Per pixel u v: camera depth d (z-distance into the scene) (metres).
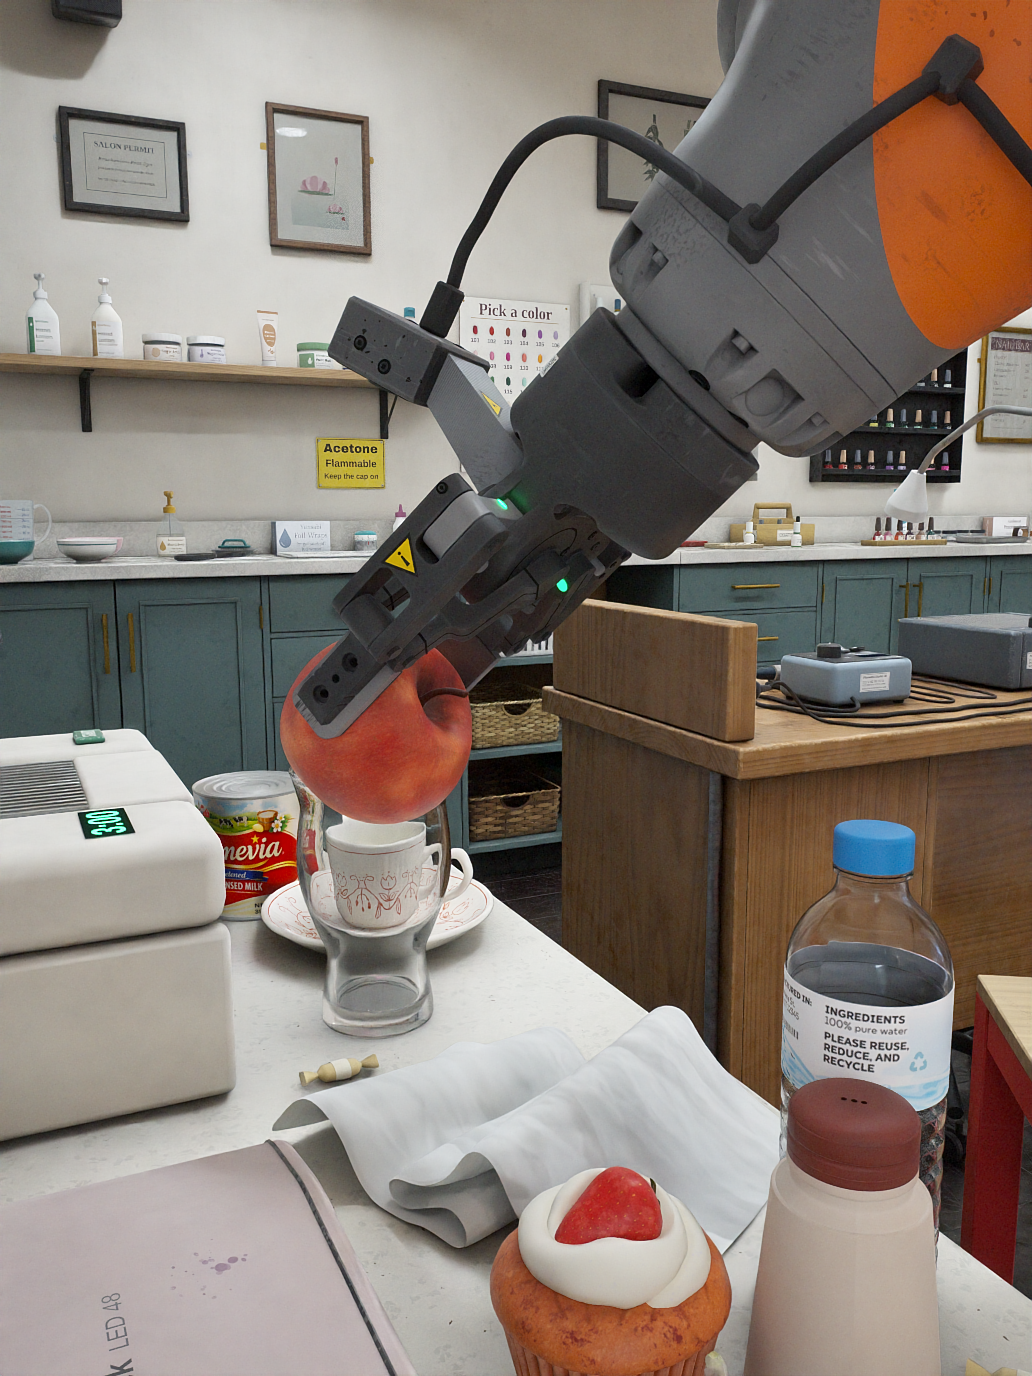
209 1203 0.311
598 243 3.464
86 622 2.602
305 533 3.105
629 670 1.476
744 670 1.286
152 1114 0.542
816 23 0.301
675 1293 0.337
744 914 1.335
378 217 3.169
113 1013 0.521
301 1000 0.667
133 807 0.578
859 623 3.573
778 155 0.307
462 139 3.240
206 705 2.744
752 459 0.377
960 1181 1.749
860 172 0.298
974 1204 1.020
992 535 4.191
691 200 0.324
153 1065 0.533
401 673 0.385
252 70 2.976
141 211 2.892
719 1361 0.292
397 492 3.304
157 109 2.893
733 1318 0.404
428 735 0.405
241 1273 0.281
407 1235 0.451
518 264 3.364
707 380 0.334
